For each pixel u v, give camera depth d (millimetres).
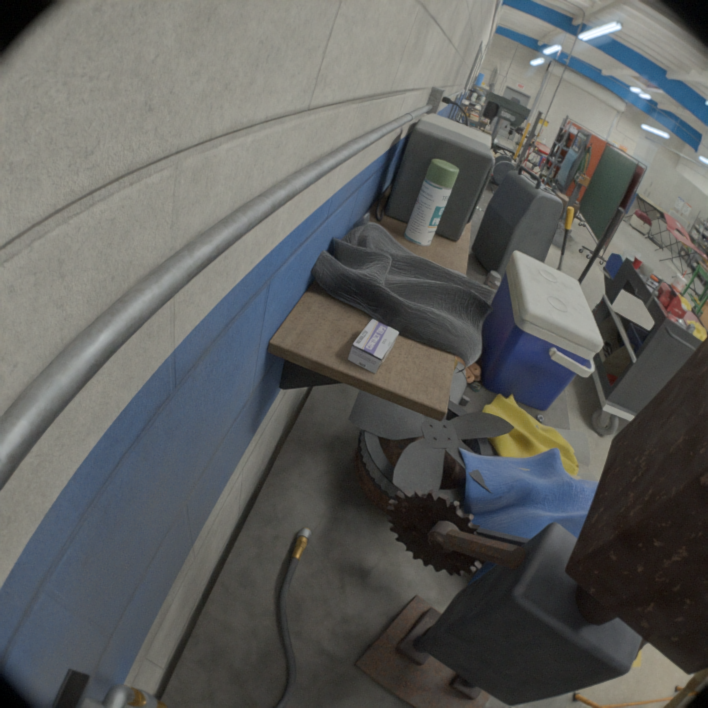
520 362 1330
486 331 1601
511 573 480
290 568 809
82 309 186
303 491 989
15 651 153
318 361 609
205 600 828
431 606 836
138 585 384
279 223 448
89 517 251
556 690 427
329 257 723
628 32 4735
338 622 775
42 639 191
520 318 1243
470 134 1128
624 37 5188
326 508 973
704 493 203
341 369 609
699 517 209
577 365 1250
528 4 5886
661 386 2418
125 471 296
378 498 1006
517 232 1862
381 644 747
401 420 1021
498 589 474
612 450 422
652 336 2231
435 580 899
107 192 168
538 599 405
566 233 1866
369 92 546
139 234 212
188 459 445
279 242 477
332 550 898
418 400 605
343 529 944
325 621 770
